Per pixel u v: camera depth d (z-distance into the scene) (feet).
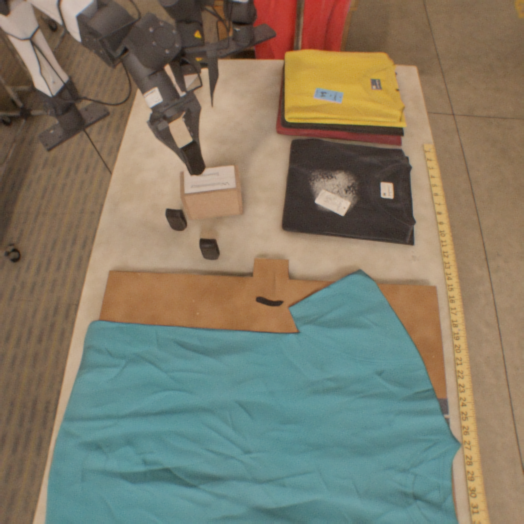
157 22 1.617
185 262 2.485
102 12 1.682
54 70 2.261
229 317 2.245
